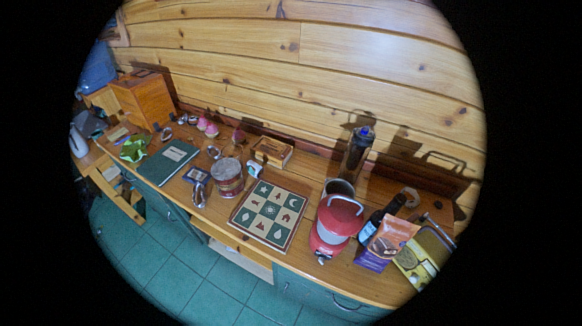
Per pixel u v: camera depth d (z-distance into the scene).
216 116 0.913
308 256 0.465
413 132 0.537
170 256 1.170
